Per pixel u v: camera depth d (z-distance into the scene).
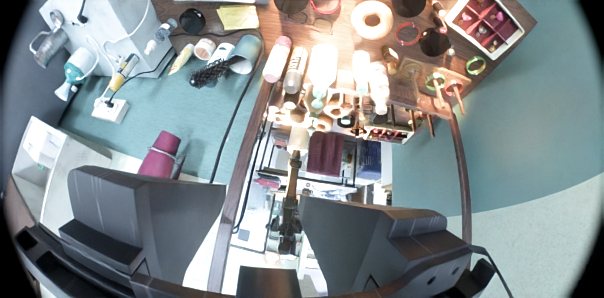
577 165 0.119
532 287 0.136
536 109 0.246
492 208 0.353
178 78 0.548
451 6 0.291
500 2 0.207
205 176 0.425
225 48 0.506
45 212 0.153
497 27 0.269
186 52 0.509
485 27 0.290
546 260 0.134
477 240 0.370
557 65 0.164
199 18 0.410
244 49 0.453
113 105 0.441
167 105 0.500
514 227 0.261
